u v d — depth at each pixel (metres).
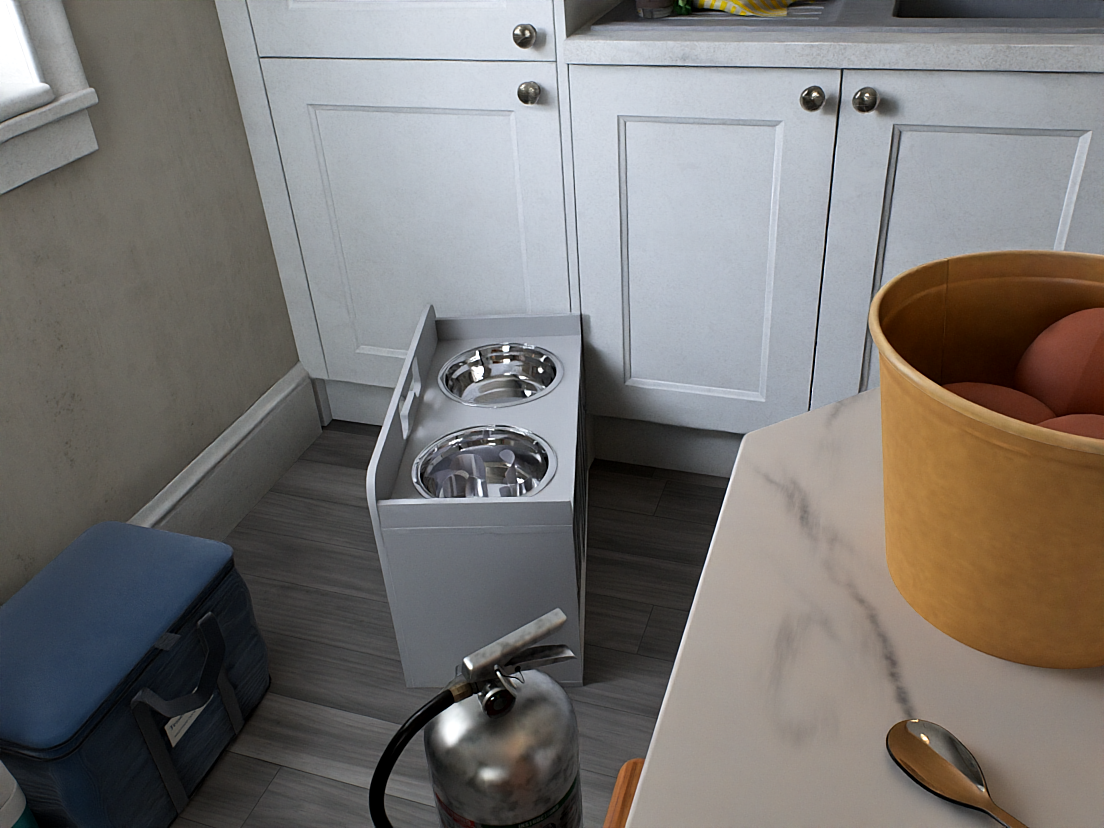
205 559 1.488
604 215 1.795
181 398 1.872
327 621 1.801
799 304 1.765
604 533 1.960
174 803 1.438
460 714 1.087
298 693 1.661
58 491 1.611
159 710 1.331
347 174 1.938
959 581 0.452
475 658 1.050
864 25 1.537
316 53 1.807
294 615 1.820
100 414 1.678
